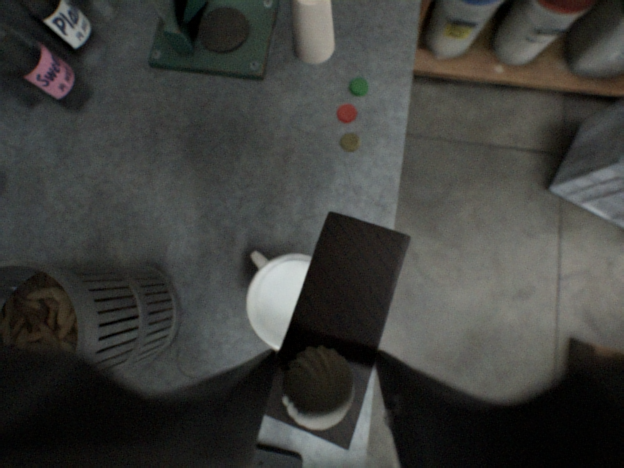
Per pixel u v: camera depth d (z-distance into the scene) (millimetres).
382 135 361
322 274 143
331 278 143
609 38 988
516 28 1049
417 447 80
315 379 115
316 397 110
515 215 1181
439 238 1180
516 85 1272
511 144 1230
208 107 378
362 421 310
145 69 392
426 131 1256
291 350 137
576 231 1160
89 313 210
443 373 1098
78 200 365
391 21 386
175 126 376
